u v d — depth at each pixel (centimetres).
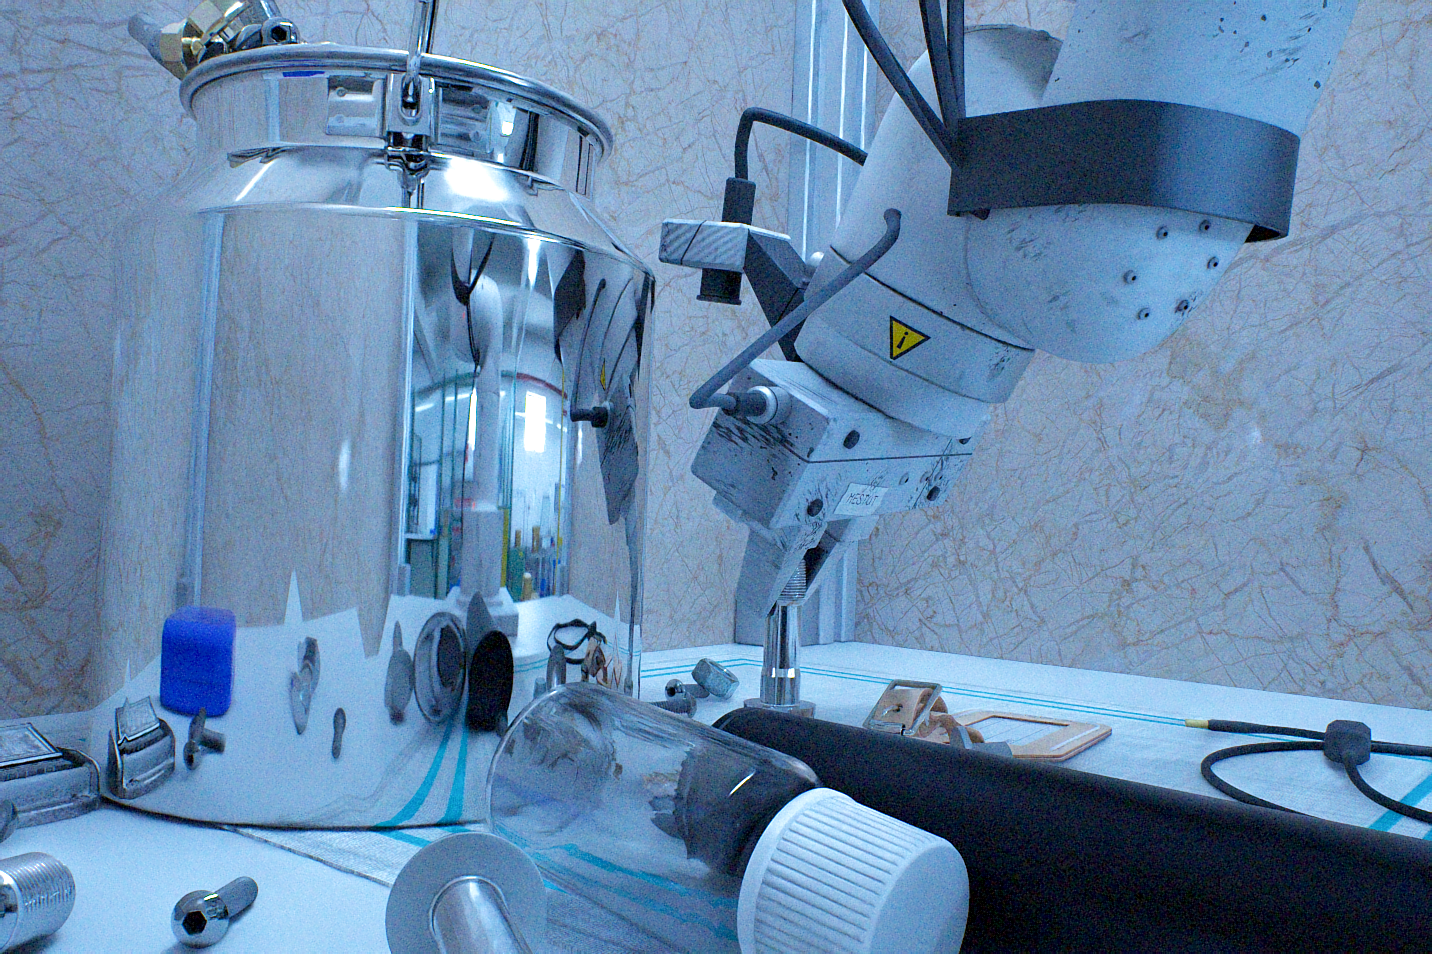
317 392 30.4
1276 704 59.8
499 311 31.8
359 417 30.5
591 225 34.9
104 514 33.5
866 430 38.8
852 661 69.6
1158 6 30.1
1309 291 64.1
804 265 45.3
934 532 76.8
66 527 44.9
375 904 25.5
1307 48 31.5
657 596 70.7
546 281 32.6
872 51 33.9
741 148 45.7
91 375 45.5
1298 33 31.1
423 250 30.9
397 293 30.7
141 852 28.5
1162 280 33.4
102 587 33.3
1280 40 30.9
